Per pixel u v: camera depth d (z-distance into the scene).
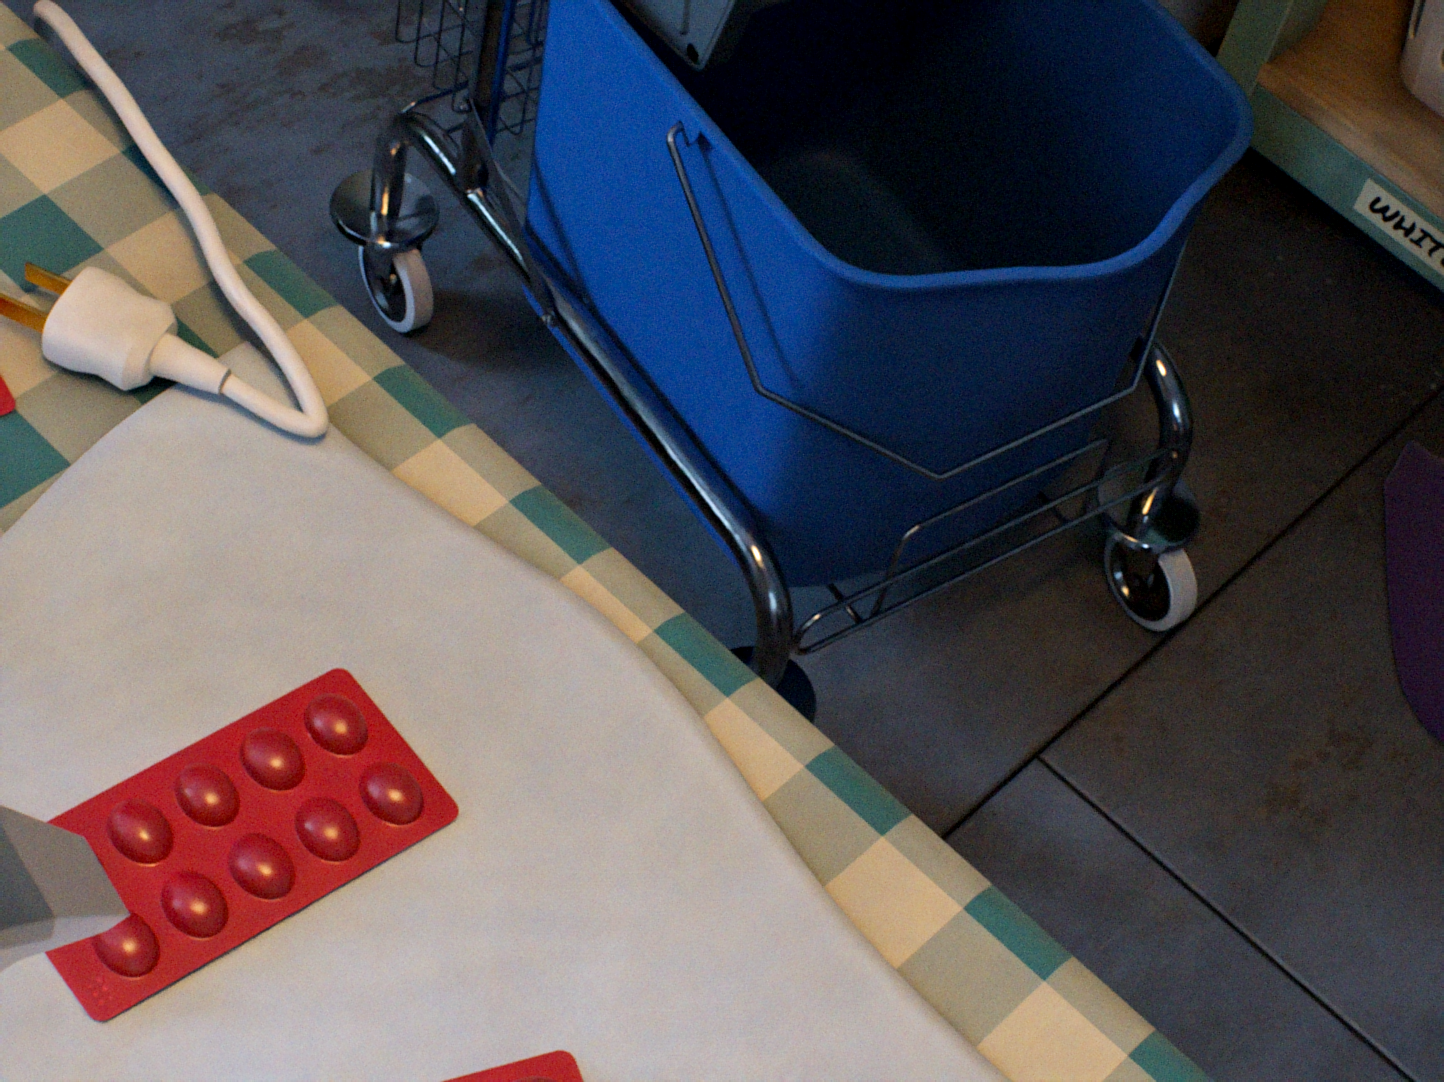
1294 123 2.008
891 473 1.545
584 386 1.849
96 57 0.716
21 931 0.247
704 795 0.622
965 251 1.785
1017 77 1.676
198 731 0.610
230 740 0.608
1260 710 1.781
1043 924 1.654
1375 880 1.715
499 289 1.889
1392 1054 1.640
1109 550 1.799
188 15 2.001
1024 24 1.652
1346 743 1.777
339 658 0.629
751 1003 0.592
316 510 0.652
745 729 0.637
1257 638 1.817
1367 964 1.676
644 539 1.780
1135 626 1.805
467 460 0.671
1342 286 2.036
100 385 0.666
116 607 0.626
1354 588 1.858
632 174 1.533
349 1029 0.572
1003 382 1.498
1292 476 1.911
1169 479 1.721
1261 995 1.650
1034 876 1.674
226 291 0.673
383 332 1.848
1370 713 1.795
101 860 0.584
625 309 1.608
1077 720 1.755
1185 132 1.567
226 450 0.659
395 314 1.837
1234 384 1.955
